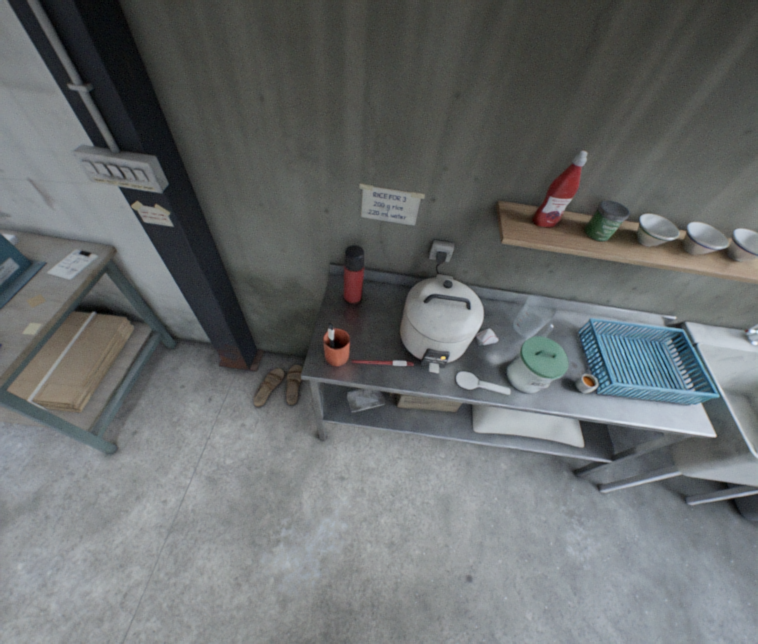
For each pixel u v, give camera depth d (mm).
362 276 1282
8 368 1132
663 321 1494
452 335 1084
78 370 1628
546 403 1228
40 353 1656
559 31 766
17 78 972
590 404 1246
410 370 1246
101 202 1309
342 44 828
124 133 917
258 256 1457
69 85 809
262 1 779
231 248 1436
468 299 1094
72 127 1075
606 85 838
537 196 1096
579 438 1656
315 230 1308
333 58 853
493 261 1339
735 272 1031
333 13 783
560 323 1459
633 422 1222
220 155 1098
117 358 1798
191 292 1471
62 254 1430
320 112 959
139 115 917
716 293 1350
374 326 1343
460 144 990
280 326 1890
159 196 1074
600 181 1034
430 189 1116
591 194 1071
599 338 1412
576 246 1020
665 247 1067
